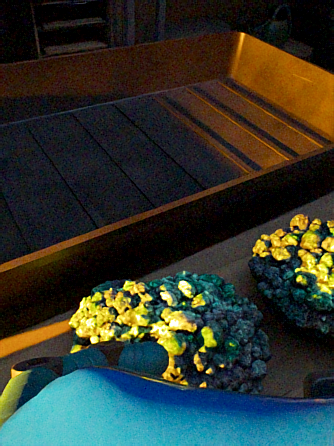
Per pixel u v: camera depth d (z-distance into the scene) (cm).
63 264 23.5
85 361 12.9
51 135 41.5
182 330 18.4
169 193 35.4
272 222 33.7
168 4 239.3
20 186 34.8
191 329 18.3
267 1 276.6
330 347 25.1
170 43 48.7
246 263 30.0
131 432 5.1
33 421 6.4
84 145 40.5
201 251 30.6
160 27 180.2
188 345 17.8
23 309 25.4
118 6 224.1
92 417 5.7
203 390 5.9
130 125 44.2
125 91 48.5
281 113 48.8
